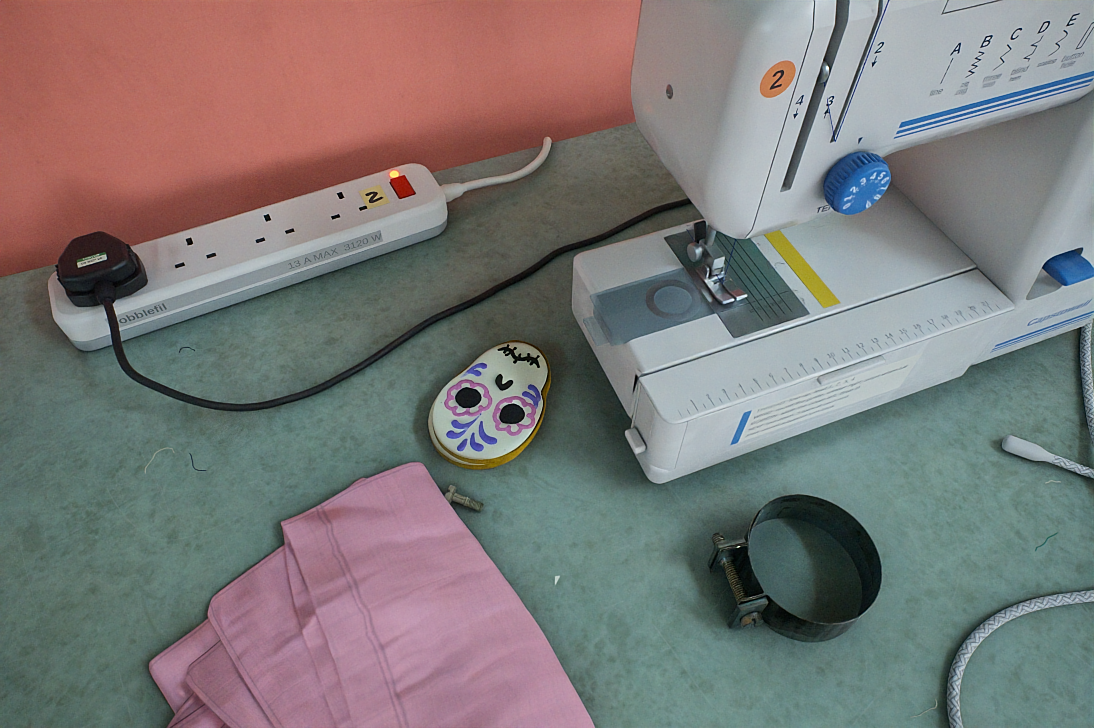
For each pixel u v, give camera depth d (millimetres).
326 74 597
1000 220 445
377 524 431
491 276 582
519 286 576
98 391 512
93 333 519
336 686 382
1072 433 499
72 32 508
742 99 295
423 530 432
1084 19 331
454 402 488
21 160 557
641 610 424
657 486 472
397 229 580
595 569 438
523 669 382
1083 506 467
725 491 470
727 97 300
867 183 336
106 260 504
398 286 574
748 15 278
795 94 298
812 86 298
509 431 474
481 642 391
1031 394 518
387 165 683
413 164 611
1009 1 304
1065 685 403
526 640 393
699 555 444
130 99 554
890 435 497
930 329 438
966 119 353
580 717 371
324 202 581
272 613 410
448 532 432
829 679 403
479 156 716
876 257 474
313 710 376
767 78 286
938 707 395
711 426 417
